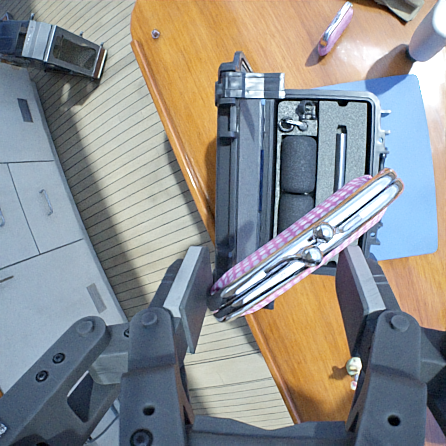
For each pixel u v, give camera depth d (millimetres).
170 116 548
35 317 1036
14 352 892
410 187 452
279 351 580
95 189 1523
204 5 494
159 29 527
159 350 68
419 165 441
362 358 76
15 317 954
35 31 965
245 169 328
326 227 74
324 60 458
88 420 67
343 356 543
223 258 310
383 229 478
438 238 454
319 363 560
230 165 290
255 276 88
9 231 1063
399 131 442
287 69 479
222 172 294
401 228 469
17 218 1120
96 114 1442
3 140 1155
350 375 535
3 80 1227
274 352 584
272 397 1457
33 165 1290
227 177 293
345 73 452
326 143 428
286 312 560
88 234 1593
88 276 1394
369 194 85
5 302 940
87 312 1298
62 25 1413
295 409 581
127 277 1566
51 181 1373
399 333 64
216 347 1489
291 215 443
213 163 548
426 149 433
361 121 407
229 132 258
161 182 1403
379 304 75
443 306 469
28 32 959
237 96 254
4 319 910
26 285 1054
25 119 1309
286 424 1469
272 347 583
